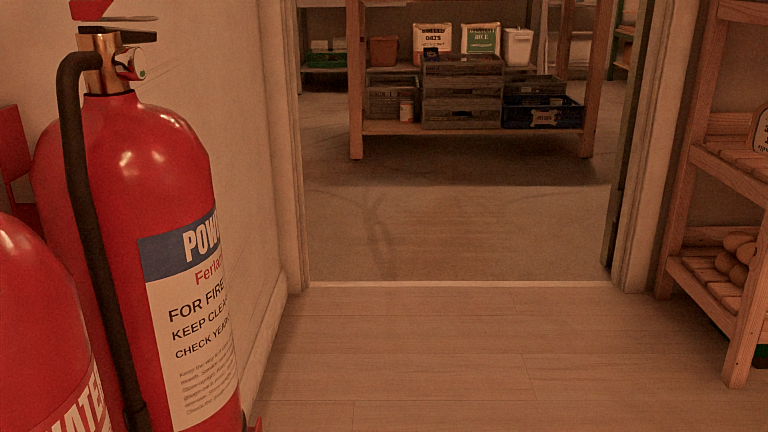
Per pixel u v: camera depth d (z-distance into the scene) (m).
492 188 2.679
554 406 1.338
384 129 3.053
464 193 2.623
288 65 1.571
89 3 0.449
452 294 1.806
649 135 1.615
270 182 1.623
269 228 1.607
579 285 1.846
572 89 4.861
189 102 0.973
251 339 1.396
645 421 1.291
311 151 3.265
